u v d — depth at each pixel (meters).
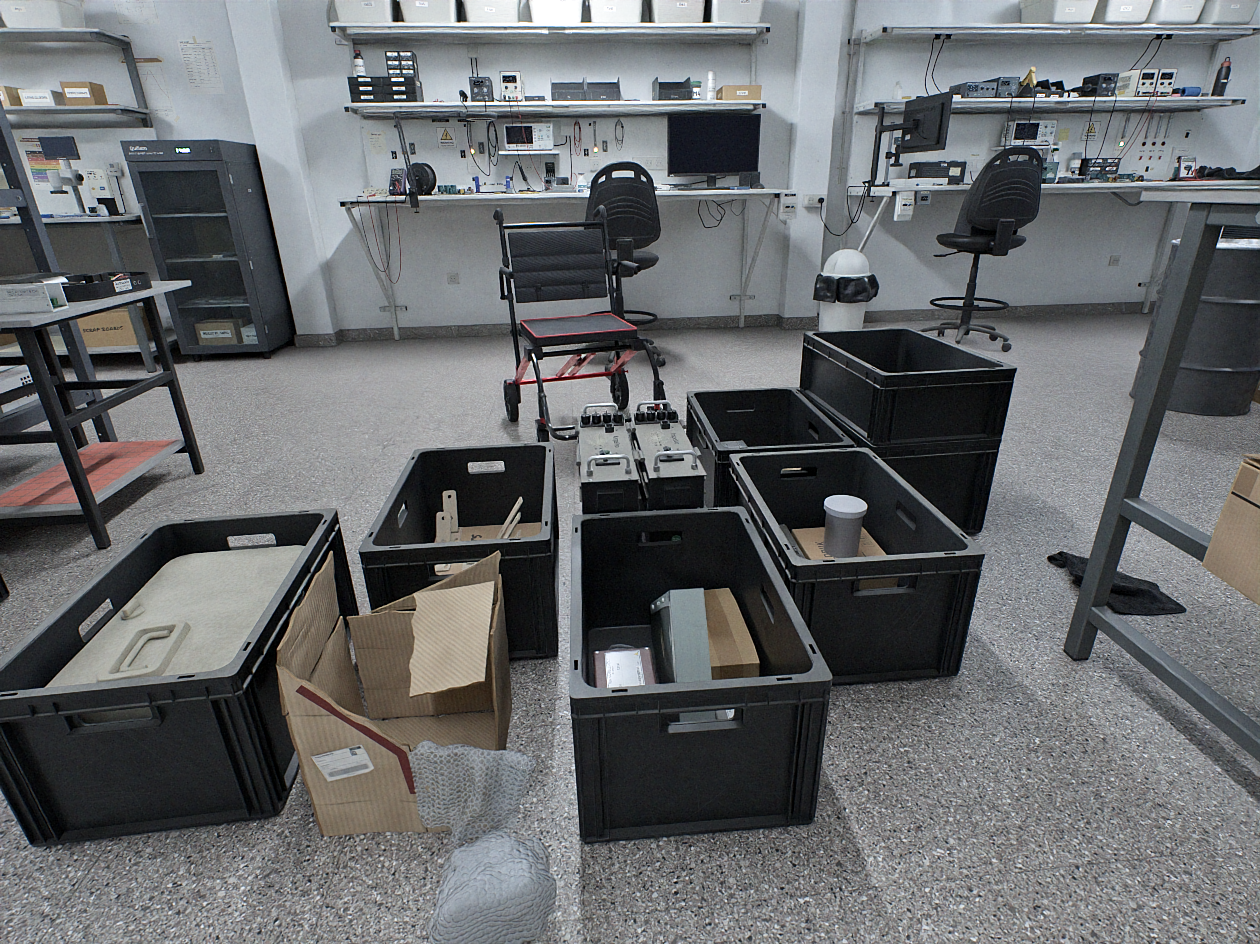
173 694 1.040
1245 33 4.366
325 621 1.195
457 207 4.619
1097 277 5.260
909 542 1.623
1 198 2.386
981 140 4.718
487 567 1.256
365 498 2.383
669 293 4.987
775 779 1.100
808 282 4.906
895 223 4.948
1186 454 2.633
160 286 2.297
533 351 2.576
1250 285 2.830
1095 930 0.973
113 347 4.159
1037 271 5.194
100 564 1.987
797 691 1.015
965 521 2.049
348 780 1.086
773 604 1.257
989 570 1.875
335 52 4.204
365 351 4.570
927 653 1.447
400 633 1.313
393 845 1.118
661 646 1.353
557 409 3.303
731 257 4.929
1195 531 1.220
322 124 4.349
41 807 1.083
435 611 1.165
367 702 1.369
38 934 0.993
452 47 4.253
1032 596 1.755
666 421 1.848
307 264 4.530
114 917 1.014
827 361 2.200
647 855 1.094
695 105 4.214
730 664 1.319
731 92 4.205
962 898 1.020
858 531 1.670
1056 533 2.064
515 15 3.949
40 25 3.754
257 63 4.063
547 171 4.489
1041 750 1.281
